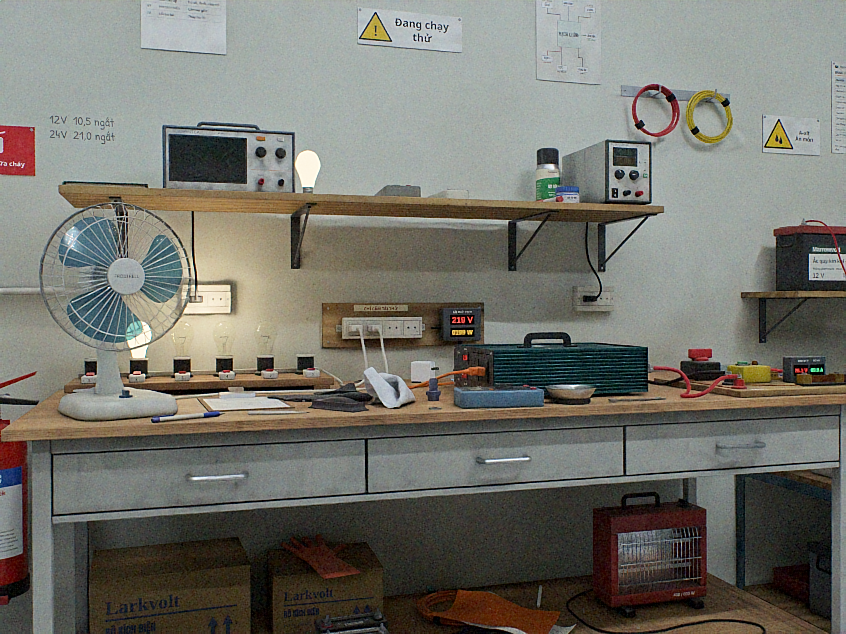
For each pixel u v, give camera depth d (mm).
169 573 1808
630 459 1740
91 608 1755
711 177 2562
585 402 1685
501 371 1760
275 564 1993
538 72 2391
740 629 1994
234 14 2151
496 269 2362
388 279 2272
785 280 2509
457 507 2333
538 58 2391
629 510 2143
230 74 2149
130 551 1969
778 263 2538
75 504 1434
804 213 2661
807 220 2452
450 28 2315
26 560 1916
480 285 2348
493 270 2359
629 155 2139
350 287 2242
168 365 2110
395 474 1596
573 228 2430
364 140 2251
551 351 1781
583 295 2405
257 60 2168
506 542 2376
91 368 1937
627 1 2475
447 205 1994
